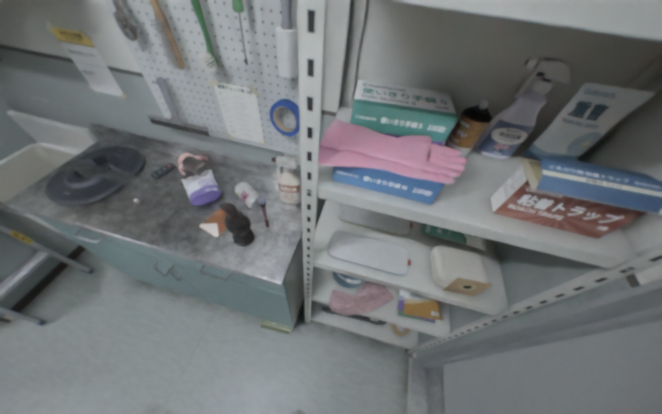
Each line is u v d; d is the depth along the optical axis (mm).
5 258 1305
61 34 797
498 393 827
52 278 1542
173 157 1102
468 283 692
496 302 748
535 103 504
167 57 682
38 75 971
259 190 1012
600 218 433
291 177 871
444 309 1104
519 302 707
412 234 888
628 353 509
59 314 1431
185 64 737
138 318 1446
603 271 505
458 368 1091
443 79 613
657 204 376
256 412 1217
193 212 919
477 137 541
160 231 858
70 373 1263
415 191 478
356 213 922
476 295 758
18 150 1250
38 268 1460
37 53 886
